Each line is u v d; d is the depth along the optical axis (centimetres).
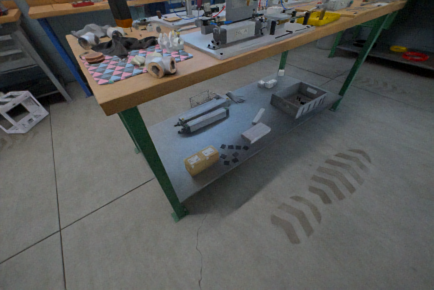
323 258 91.3
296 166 133.4
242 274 88.1
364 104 186.1
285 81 194.8
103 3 188.4
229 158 119.9
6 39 159.8
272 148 147.6
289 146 148.4
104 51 67.8
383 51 243.7
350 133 156.0
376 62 259.6
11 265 95.6
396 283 82.9
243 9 86.7
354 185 119.9
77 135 171.8
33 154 155.9
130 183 129.5
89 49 71.5
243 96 175.7
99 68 55.9
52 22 216.8
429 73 227.9
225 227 104.4
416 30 240.8
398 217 103.9
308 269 88.3
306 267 88.9
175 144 132.1
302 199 114.6
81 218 113.0
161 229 105.3
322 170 129.7
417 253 90.9
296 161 136.8
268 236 99.9
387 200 111.5
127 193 123.7
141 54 63.7
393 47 245.5
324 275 86.3
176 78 49.2
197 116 146.6
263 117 150.5
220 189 122.6
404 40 253.7
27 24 206.2
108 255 96.9
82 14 228.2
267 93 178.4
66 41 233.6
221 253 95.0
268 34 70.9
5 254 99.6
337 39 261.1
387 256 90.6
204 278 87.7
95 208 116.9
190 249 97.1
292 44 71.2
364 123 164.6
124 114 50.6
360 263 89.0
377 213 106.1
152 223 108.1
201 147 128.6
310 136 155.7
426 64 208.5
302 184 122.3
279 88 184.4
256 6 90.1
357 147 144.0
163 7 224.9
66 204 119.9
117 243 101.0
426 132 152.5
